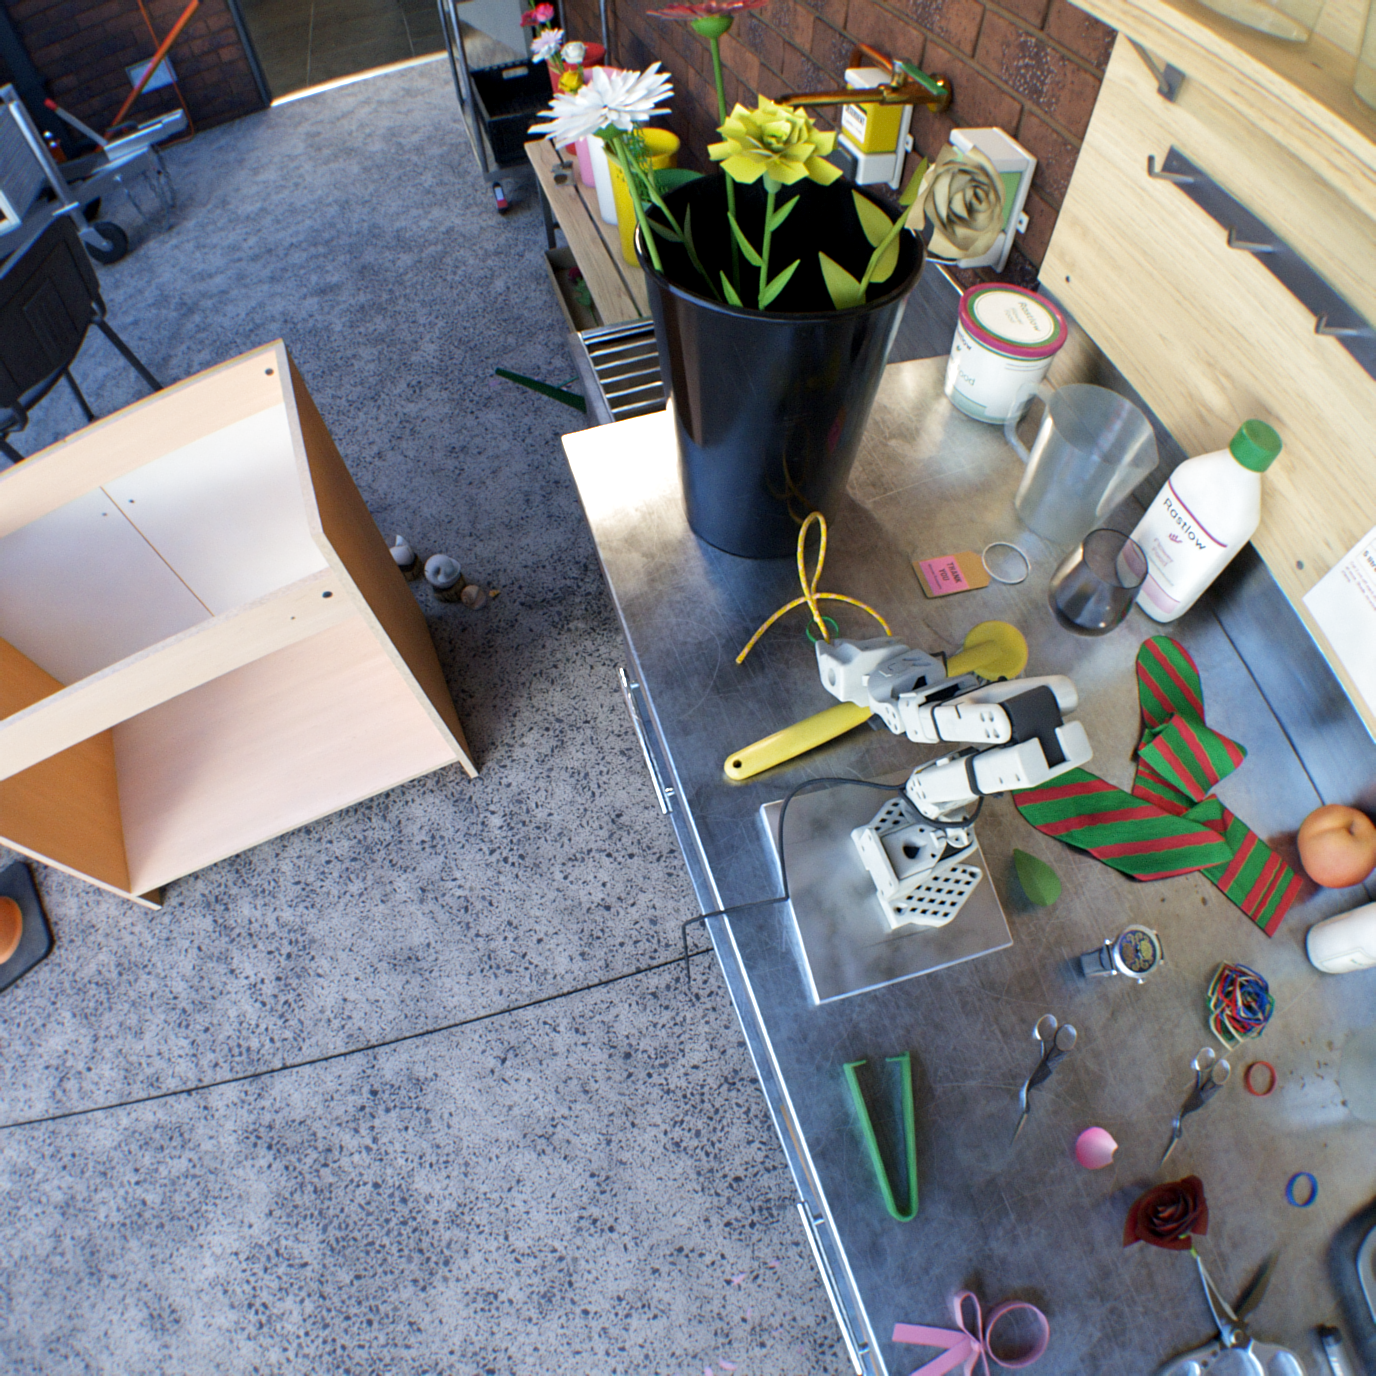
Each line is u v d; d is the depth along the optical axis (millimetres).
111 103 2891
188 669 1018
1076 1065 589
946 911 617
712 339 546
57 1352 1133
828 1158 568
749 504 718
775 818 671
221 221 2749
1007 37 731
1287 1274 496
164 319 2461
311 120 3140
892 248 501
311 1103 1390
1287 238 512
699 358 573
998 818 682
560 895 1567
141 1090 1387
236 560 1441
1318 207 470
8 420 1602
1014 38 722
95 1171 1308
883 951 621
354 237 2594
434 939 1531
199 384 1081
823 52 1114
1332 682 632
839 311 507
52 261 1489
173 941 1524
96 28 2543
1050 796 686
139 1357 1149
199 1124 1364
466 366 2227
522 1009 1473
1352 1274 487
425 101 3130
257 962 1509
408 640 1392
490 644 1813
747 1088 1404
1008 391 832
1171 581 713
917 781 551
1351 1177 524
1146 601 758
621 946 1523
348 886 1578
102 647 1440
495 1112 1390
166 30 2709
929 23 843
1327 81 333
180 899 1564
